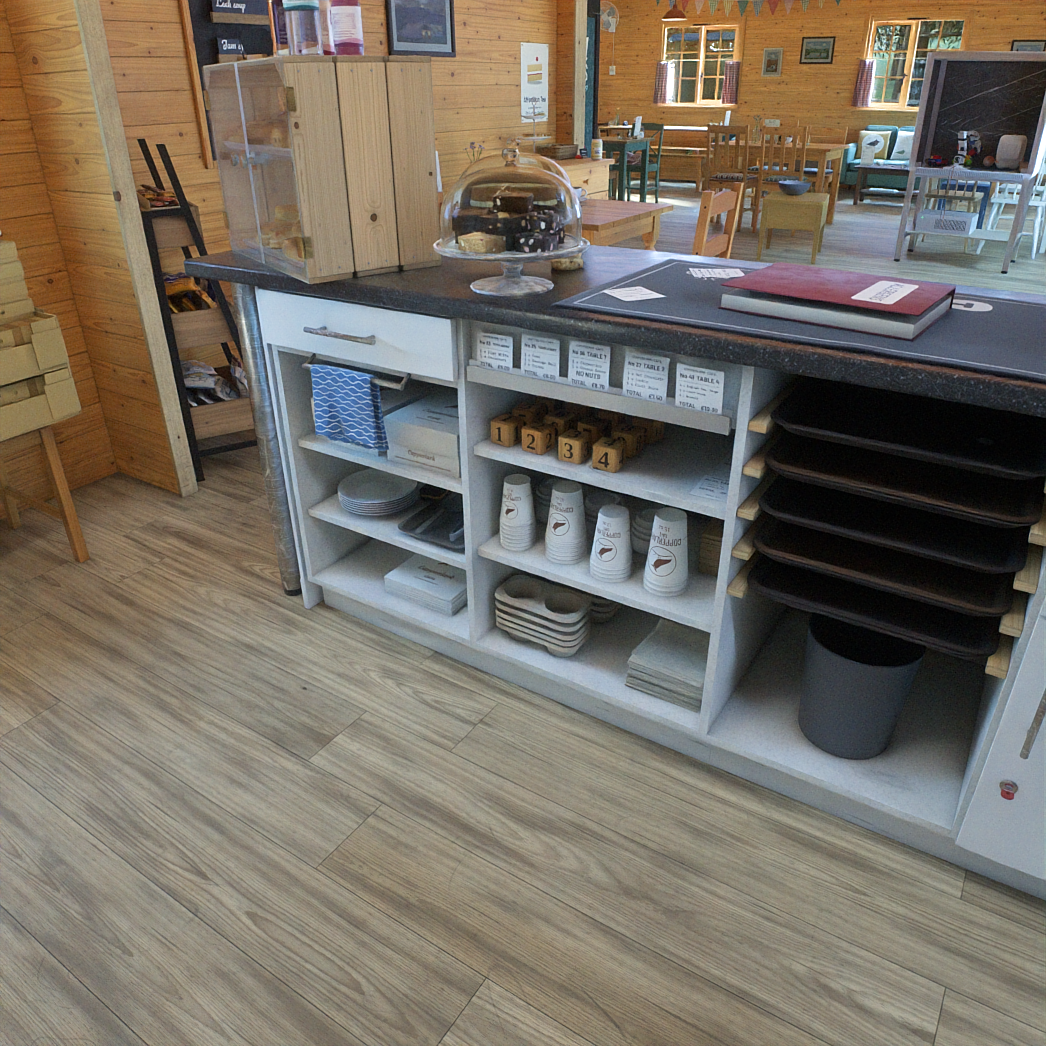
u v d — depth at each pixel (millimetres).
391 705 1851
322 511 2029
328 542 2140
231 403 2878
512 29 4428
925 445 1231
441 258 1802
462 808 1583
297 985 1264
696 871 1448
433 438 1734
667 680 1655
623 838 1515
